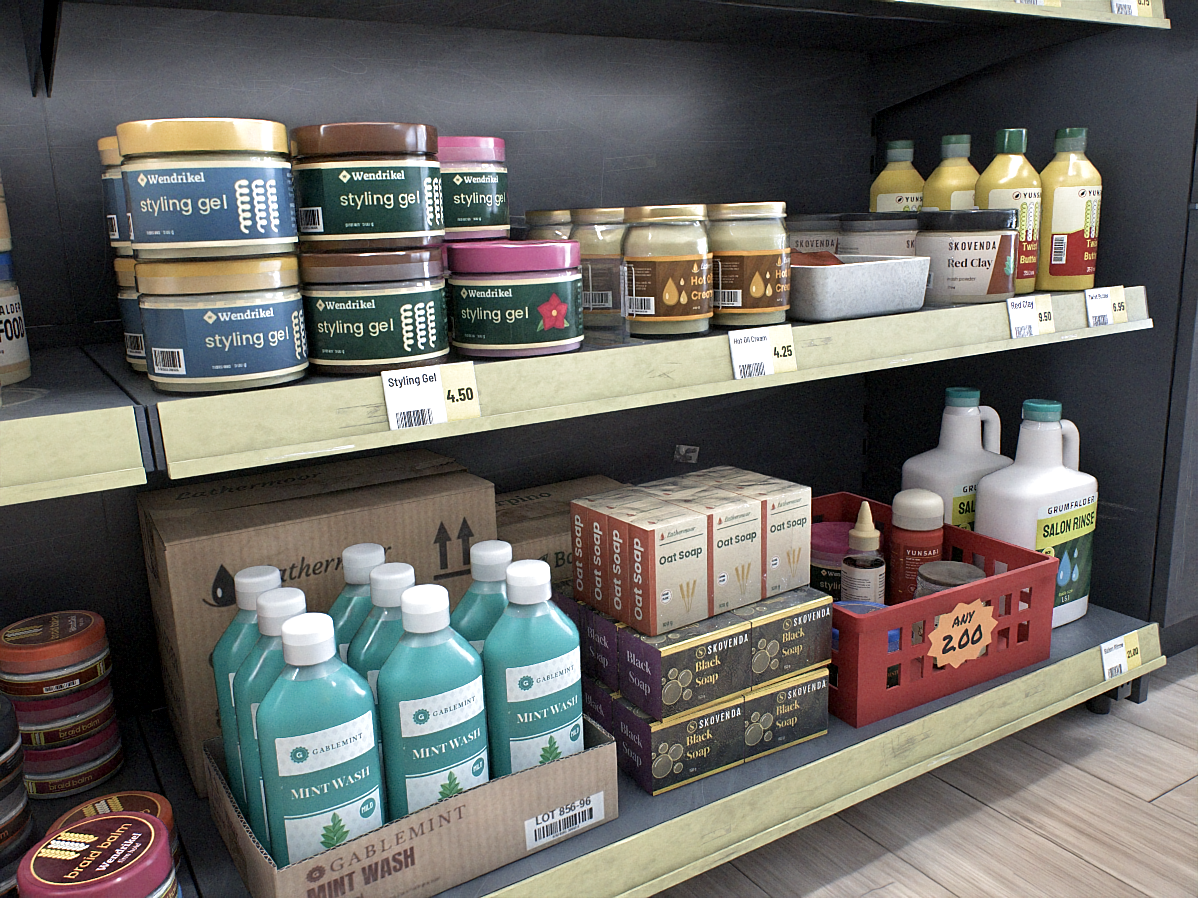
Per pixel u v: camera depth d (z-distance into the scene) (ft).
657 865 2.578
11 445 1.808
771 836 2.744
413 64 3.400
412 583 2.515
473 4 3.092
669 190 4.022
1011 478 3.655
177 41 3.019
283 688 2.186
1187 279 3.606
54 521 3.079
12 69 2.818
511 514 3.547
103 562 3.172
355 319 2.191
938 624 3.351
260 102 3.171
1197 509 3.848
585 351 2.515
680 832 2.616
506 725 2.499
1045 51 3.927
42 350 2.936
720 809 2.682
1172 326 3.667
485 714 2.474
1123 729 3.822
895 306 3.051
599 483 3.925
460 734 2.393
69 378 2.375
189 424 1.959
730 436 4.414
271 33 3.151
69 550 3.115
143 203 1.970
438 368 2.212
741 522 2.838
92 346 2.990
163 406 1.936
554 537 3.327
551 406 2.357
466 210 2.643
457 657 2.373
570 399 2.383
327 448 2.075
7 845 2.360
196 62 3.056
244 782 2.416
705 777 2.829
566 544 3.358
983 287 3.254
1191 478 3.785
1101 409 3.950
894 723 3.082
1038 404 3.620
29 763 2.808
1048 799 3.400
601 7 3.210
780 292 2.792
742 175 4.196
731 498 2.901
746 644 2.810
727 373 2.618
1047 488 3.562
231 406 1.999
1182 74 3.508
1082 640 3.605
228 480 3.241
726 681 2.793
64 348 2.966
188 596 2.691
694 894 2.994
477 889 2.395
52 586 3.108
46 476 1.834
